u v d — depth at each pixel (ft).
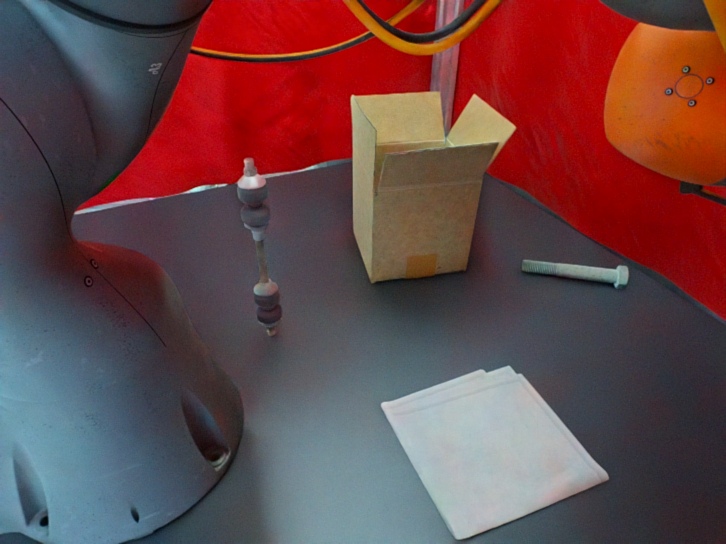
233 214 3.103
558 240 2.860
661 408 1.895
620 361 2.092
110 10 0.774
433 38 0.787
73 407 1.295
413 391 1.962
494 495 1.598
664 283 3.626
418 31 3.497
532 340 2.194
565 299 2.426
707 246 2.318
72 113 0.993
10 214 0.964
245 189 1.773
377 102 2.630
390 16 3.317
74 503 1.416
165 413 1.461
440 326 2.268
